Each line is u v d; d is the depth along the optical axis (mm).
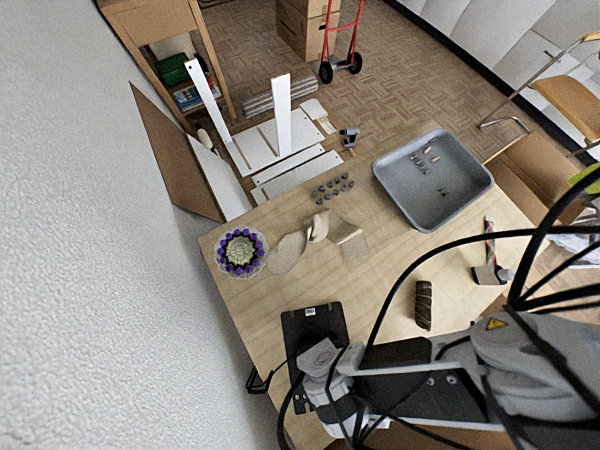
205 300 394
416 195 461
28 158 179
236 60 1679
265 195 1196
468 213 454
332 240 415
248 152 1314
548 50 1293
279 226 427
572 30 1162
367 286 391
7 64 204
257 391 314
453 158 504
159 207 412
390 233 430
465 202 431
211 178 880
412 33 1950
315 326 334
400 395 165
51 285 147
